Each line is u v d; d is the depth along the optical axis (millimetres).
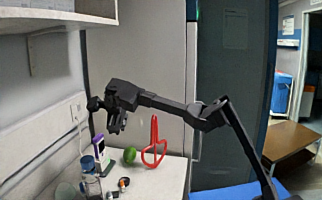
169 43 813
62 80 803
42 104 685
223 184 1716
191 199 651
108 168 826
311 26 4545
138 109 937
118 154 952
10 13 266
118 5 819
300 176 1886
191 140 914
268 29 1258
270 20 1285
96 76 947
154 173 809
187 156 943
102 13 729
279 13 3943
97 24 632
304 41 2910
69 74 851
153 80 877
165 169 835
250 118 1486
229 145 1596
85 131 994
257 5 1237
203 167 1718
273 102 3620
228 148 1606
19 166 531
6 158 476
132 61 877
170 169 834
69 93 860
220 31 1368
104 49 896
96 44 899
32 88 627
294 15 3152
